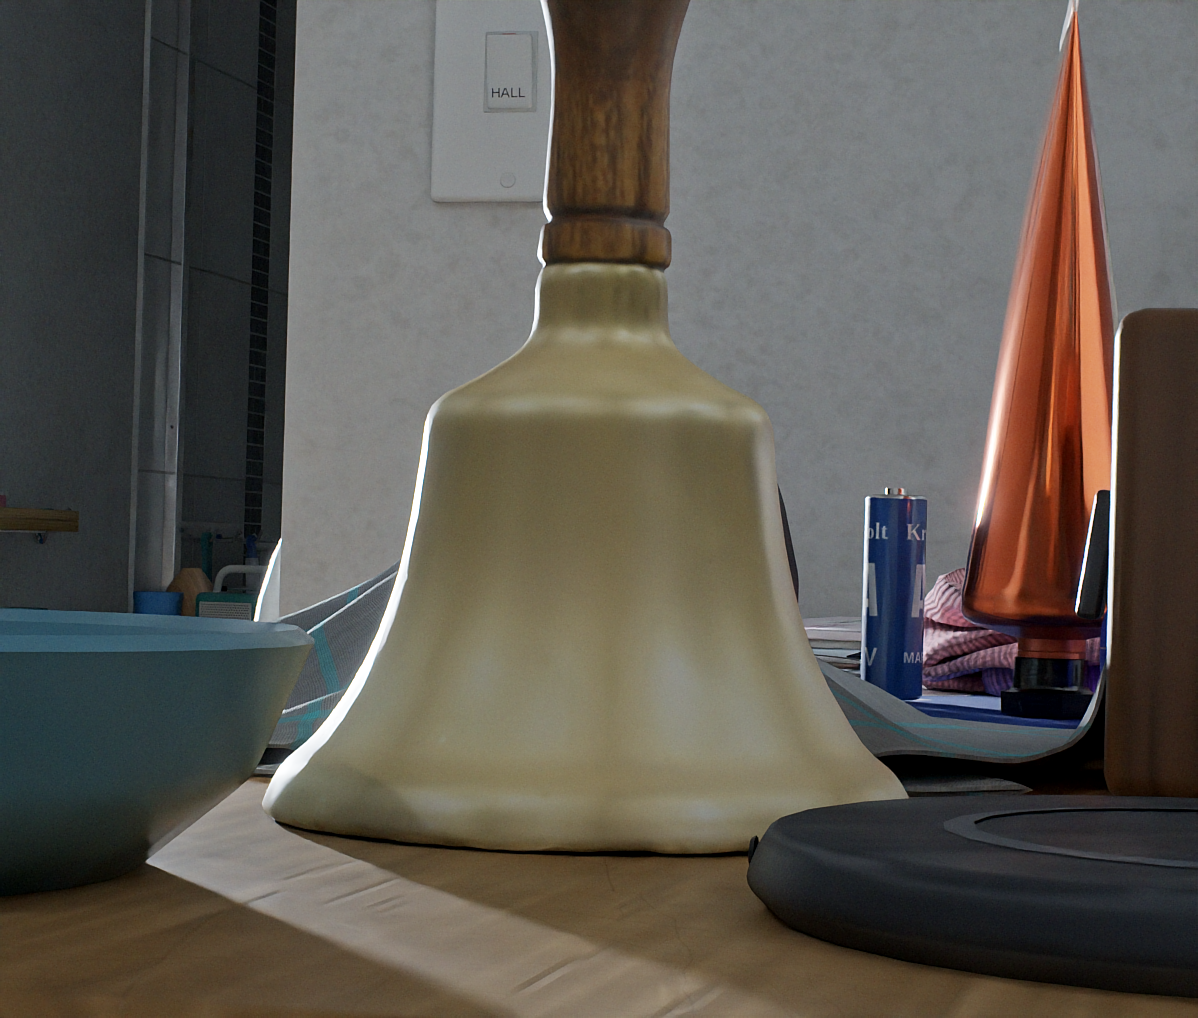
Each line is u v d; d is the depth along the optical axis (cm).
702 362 117.5
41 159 336.9
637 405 31.9
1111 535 36.4
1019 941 21.5
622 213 33.4
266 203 411.5
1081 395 56.0
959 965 22.1
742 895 26.8
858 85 116.1
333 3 121.8
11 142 328.6
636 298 33.3
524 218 119.6
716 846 30.1
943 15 115.3
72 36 344.8
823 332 116.3
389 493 120.8
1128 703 36.0
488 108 119.1
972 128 114.9
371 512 121.0
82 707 23.9
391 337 120.9
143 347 367.0
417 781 30.7
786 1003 20.3
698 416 32.1
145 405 368.2
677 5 33.7
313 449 121.7
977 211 114.8
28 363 334.7
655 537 31.7
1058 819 26.8
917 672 62.6
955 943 21.9
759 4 117.2
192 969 21.1
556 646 31.2
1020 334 56.6
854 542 115.8
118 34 358.7
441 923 24.1
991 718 57.0
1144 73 113.2
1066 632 56.9
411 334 120.7
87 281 351.1
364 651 45.9
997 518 56.9
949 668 65.1
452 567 32.2
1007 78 114.6
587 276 33.2
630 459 31.8
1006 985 21.5
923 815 26.8
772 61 117.0
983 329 114.7
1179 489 35.9
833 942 23.5
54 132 340.3
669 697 31.1
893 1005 20.3
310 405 121.8
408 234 120.8
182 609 357.8
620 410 31.8
